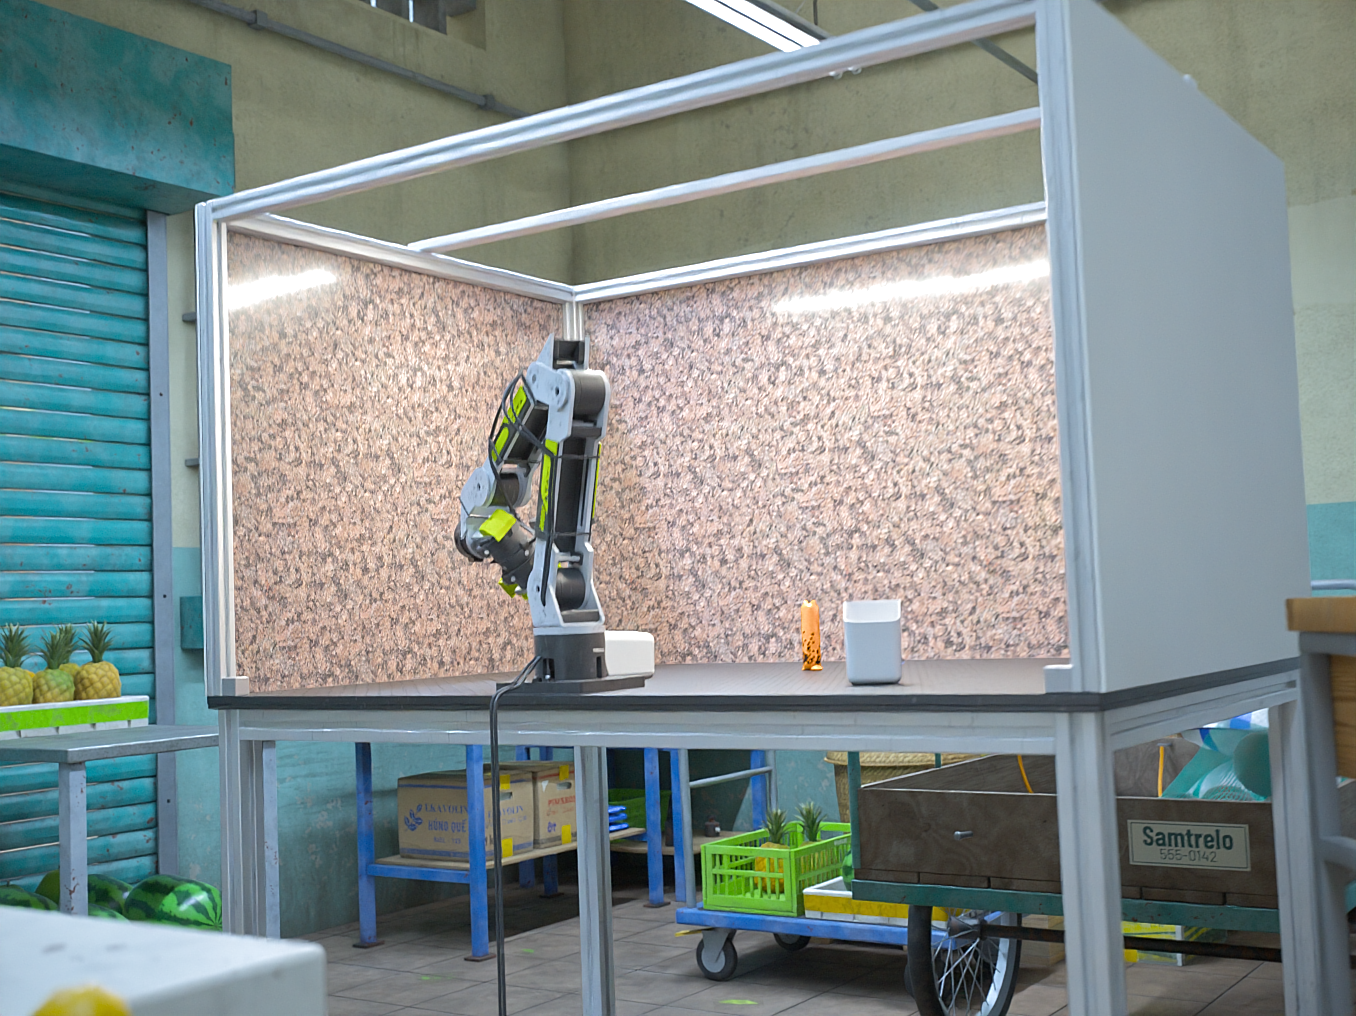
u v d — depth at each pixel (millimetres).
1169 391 1864
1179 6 5218
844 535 2826
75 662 4503
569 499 2132
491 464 2208
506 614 2955
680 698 1905
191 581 4918
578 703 1989
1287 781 2353
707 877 4297
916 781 3246
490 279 2936
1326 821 1665
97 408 4621
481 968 4588
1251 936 4617
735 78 1898
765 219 6091
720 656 2963
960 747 1715
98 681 4003
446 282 2880
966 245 2713
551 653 2063
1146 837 2722
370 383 2703
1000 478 2666
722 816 6118
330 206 5508
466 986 4370
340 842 5347
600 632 2085
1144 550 1749
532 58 6488
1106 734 1656
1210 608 1943
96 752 3395
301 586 2545
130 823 4616
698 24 6294
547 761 5374
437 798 4932
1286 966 2336
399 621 2722
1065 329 1661
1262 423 2212
